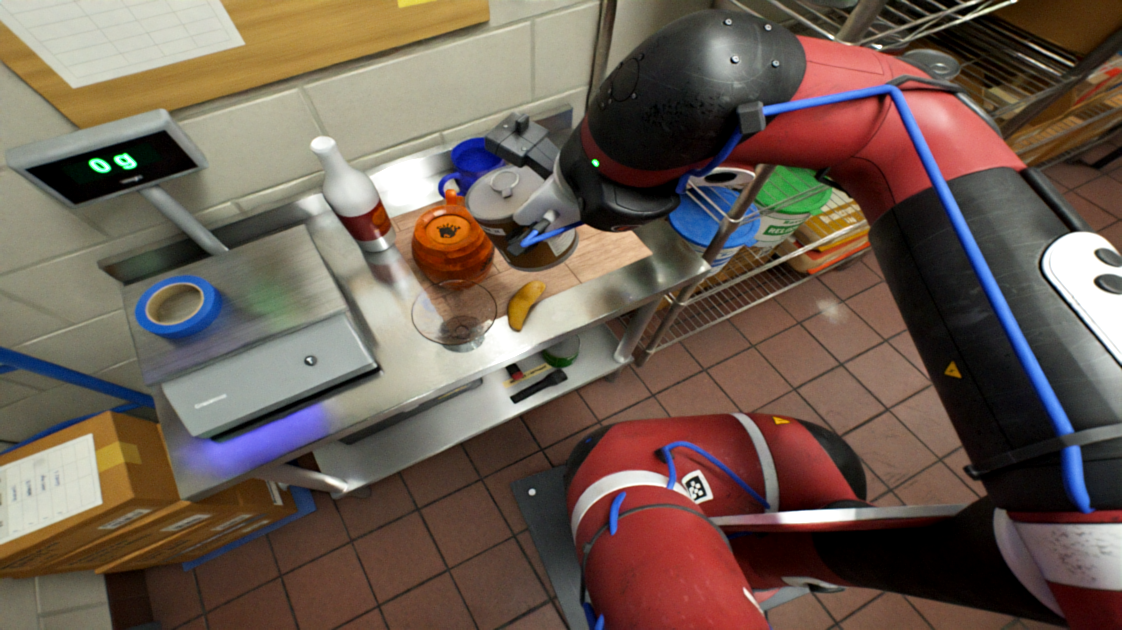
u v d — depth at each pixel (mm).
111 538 980
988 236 256
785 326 1824
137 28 630
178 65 686
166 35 650
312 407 824
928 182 289
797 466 503
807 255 1643
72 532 885
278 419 814
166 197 742
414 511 1517
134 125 634
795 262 1688
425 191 1061
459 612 1380
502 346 879
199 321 765
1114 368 213
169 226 922
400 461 1363
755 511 498
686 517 365
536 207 468
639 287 938
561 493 1525
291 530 1487
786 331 1814
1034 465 220
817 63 284
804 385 1711
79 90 659
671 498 395
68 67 633
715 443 517
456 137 1058
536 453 1601
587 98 1137
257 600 1397
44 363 817
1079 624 213
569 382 1477
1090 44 1128
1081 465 205
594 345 1536
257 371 783
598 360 1511
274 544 1468
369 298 929
